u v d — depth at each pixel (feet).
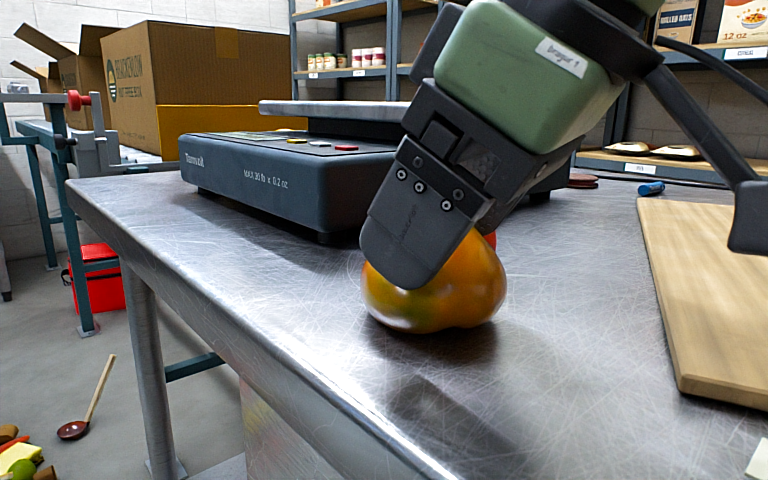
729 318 0.781
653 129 7.228
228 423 4.633
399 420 0.570
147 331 2.364
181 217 1.531
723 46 5.162
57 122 4.167
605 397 0.620
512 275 1.057
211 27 3.171
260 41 3.384
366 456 0.585
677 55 5.504
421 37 10.435
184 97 3.142
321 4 11.147
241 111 3.196
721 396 0.603
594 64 0.502
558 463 0.504
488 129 0.556
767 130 6.196
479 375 0.667
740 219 0.505
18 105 8.717
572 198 1.942
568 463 0.504
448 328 0.805
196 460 4.148
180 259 1.130
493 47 0.524
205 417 4.714
